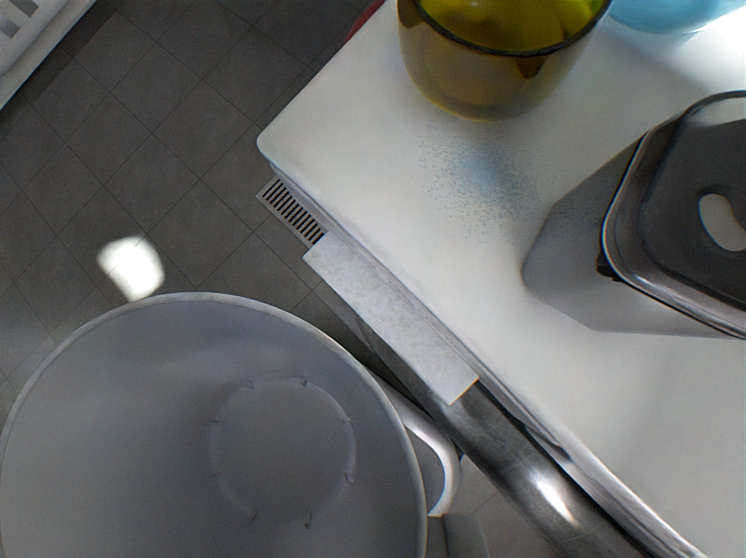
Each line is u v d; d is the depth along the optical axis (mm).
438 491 791
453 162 232
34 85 1687
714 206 100
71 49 1649
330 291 1177
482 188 224
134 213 1437
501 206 219
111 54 1576
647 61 197
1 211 1644
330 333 1158
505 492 329
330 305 1171
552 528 302
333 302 1169
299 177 266
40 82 1678
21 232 1593
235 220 1310
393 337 307
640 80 198
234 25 1414
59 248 1522
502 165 222
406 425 841
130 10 1578
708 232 100
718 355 169
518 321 207
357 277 323
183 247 1357
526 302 207
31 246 1567
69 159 1567
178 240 1366
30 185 1613
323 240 337
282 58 1335
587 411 186
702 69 187
